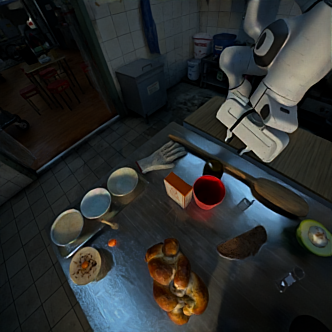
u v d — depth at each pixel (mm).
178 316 325
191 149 659
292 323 313
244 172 554
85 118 2377
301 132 749
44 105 2889
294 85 232
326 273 362
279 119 246
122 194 537
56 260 1172
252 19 468
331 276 356
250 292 364
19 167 1509
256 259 408
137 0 1462
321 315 315
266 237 424
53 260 1173
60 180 1676
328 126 1191
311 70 205
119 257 452
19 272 1134
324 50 183
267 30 256
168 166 627
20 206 1522
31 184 1689
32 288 1059
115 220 525
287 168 634
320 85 1647
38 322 929
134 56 1822
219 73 2276
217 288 379
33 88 2356
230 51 564
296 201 463
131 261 442
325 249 357
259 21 460
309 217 453
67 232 472
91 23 1295
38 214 1444
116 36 1532
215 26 2151
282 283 363
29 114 2753
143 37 1758
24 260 1189
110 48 1562
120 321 357
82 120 2354
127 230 500
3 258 1210
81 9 1183
